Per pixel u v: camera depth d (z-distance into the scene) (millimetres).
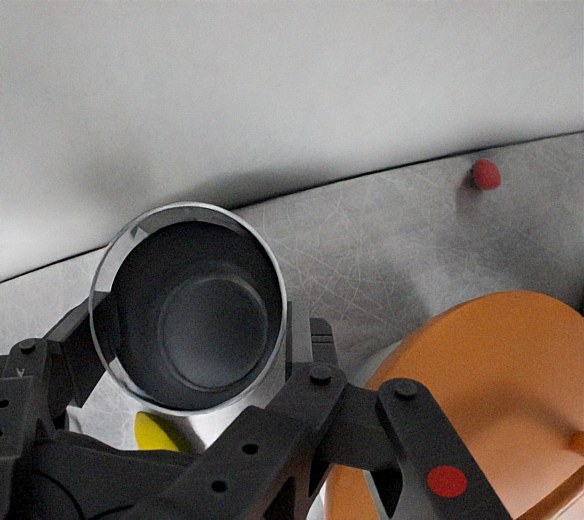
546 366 140
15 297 233
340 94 183
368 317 256
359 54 157
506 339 141
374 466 79
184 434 225
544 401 136
